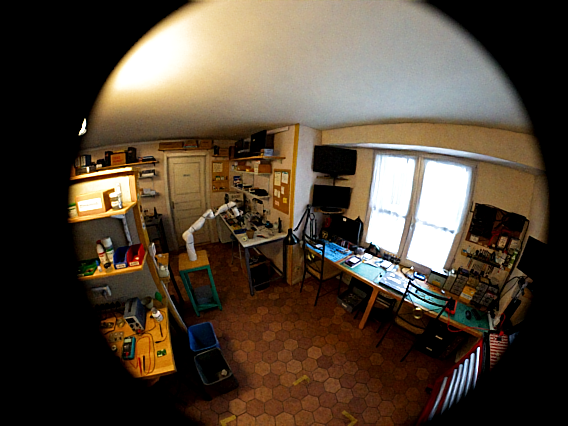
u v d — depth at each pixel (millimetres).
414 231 1642
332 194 2214
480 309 855
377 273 1628
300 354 1293
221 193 3326
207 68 559
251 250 3345
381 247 1993
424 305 1093
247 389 834
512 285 627
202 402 579
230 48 443
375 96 889
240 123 1831
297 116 1538
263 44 452
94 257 463
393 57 455
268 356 1226
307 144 1972
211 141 2688
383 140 1470
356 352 1311
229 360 1083
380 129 1467
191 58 436
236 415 568
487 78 293
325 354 1303
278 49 497
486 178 963
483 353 396
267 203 2622
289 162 2028
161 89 613
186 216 2961
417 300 1169
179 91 720
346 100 1041
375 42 392
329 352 1328
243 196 3294
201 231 3276
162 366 402
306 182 2122
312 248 2139
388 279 1481
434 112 859
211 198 3193
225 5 205
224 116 1472
